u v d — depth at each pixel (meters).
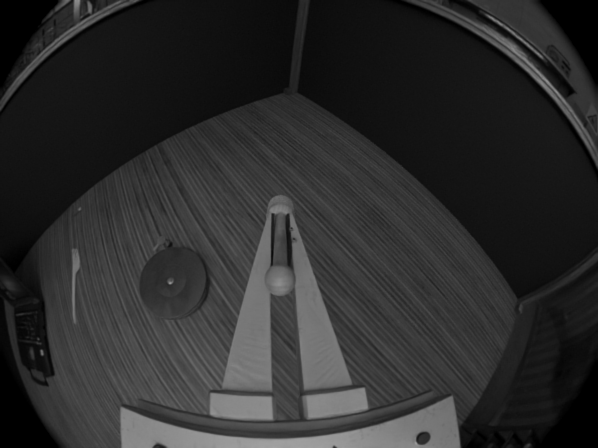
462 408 0.318
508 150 0.369
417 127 0.580
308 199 0.594
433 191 0.657
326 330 0.090
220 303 0.435
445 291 0.495
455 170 0.549
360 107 0.705
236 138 0.694
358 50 0.555
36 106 0.174
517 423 0.538
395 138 0.670
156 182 0.573
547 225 0.328
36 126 0.213
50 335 0.262
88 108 0.357
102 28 0.204
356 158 0.701
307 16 0.576
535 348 0.987
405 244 0.556
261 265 0.114
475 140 0.444
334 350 0.083
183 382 0.333
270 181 0.612
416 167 0.665
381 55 0.512
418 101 0.523
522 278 0.456
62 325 0.300
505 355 1.010
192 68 0.535
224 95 0.707
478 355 0.398
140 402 0.052
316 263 0.505
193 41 0.457
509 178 0.402
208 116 0.733
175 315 0.375
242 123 0.740
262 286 0.104
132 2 0.197
